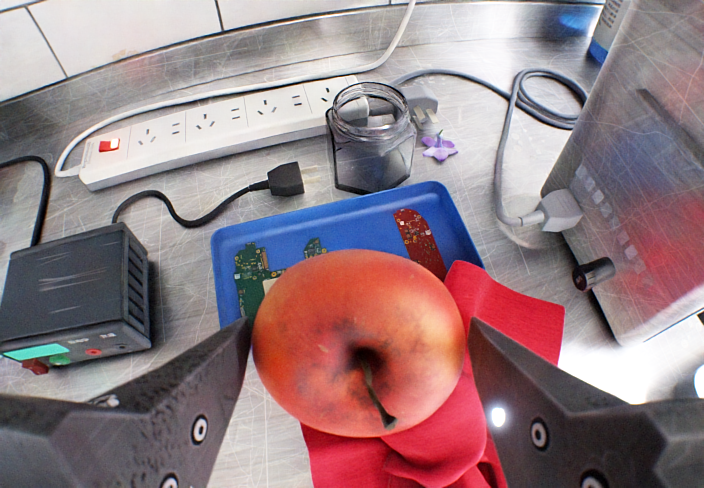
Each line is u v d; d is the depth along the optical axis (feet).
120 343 0.836
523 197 1.178
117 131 1.233
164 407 0.238
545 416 0.239
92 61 1.269
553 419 0.228
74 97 1.338
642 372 0.857
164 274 1.047
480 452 0.678
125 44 1.269
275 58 1.513
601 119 0.802
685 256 0.630
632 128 0.712
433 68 1.502
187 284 1.031
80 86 1.311
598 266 0.863
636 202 0.750
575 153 0.931
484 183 1.208
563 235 1.062
